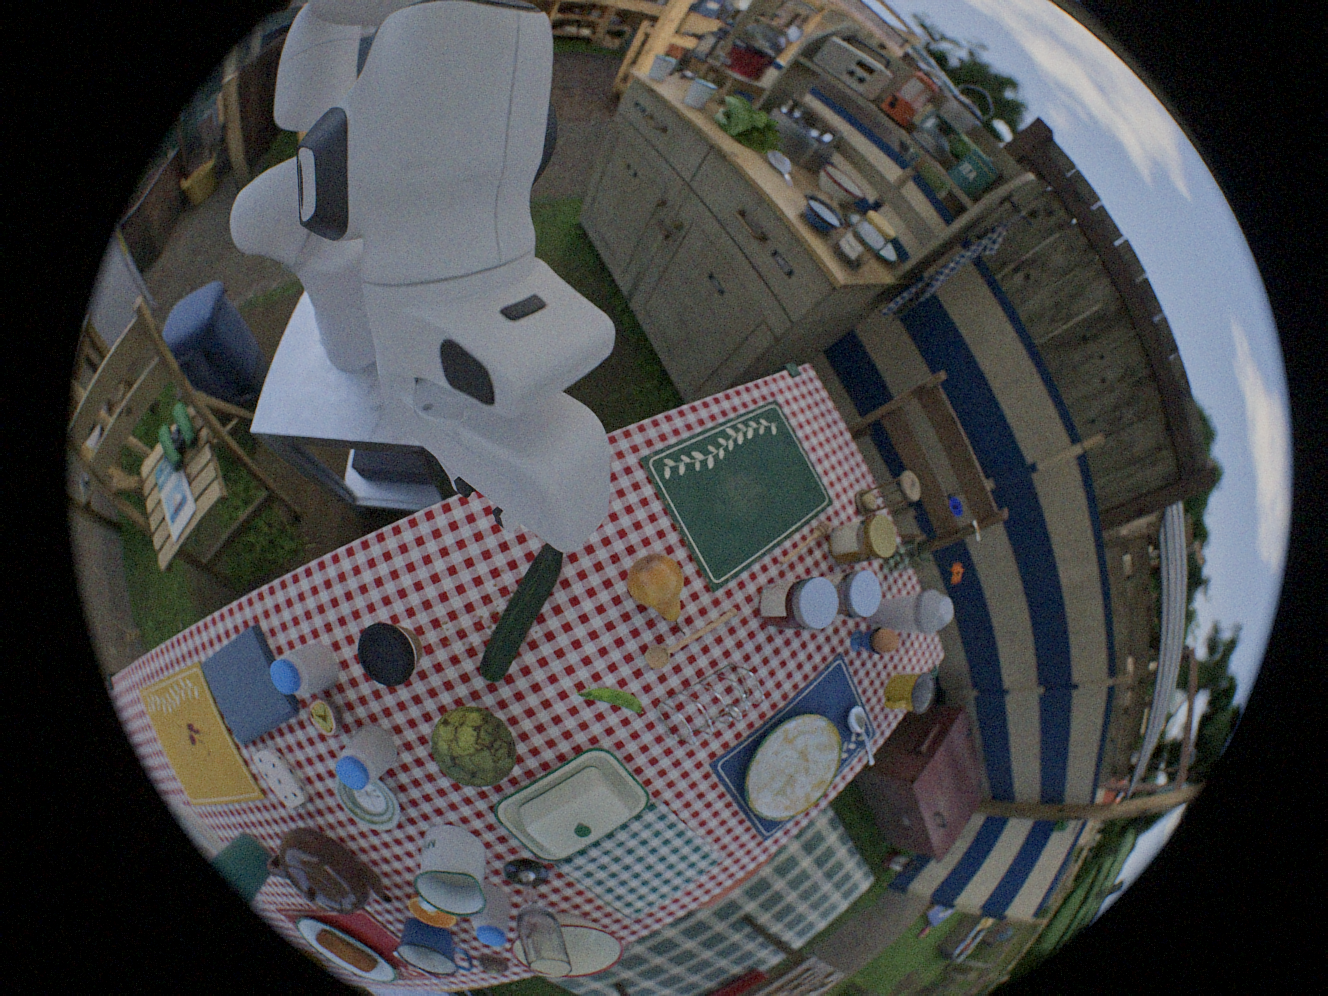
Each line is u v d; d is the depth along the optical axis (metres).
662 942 0.730
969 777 1.080
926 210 0.885
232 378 0.653
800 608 0.485
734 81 0.889
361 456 0.802
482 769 0.284
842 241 0.786
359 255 0.361
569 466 0.182
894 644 0.546
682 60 3.307
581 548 0.504
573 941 0.259
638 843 0.379
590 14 2.290
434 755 0.283
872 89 0.680
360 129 0.069
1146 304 0.449
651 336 1.475
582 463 0.189
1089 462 0.810
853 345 1.331
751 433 0.670
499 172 0.108
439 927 0.184
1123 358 0.601
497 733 0.325
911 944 0.917
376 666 0.274
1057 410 0.785
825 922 0.943
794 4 2.127
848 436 0.784
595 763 0.411
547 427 0.183
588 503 0.204
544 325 0.146
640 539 0.541
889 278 0.918
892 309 0.987
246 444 0.783
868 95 0.707
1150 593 0.588
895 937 0.947
